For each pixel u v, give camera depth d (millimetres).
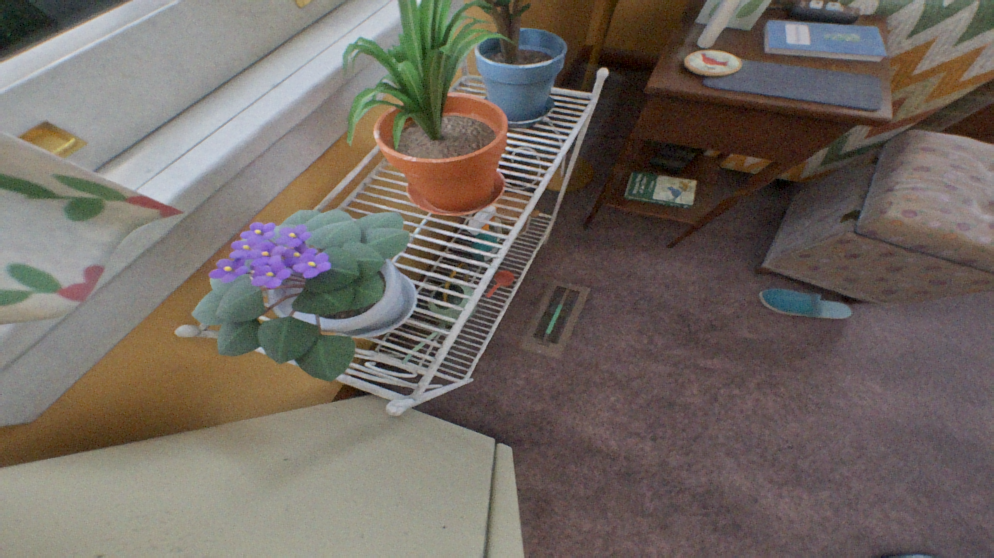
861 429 783
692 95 523
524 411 831
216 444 338
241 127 295
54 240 178
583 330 928
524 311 962
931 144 703
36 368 249
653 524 712
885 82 507
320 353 222
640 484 747
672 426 802
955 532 686
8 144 143
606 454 779
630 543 698
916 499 715
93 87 252
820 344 883
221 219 326
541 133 455
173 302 333
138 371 333
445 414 835
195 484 264
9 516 185
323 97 338
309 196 431
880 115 472
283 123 311
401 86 247
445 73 243
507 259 1051
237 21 315
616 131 1323
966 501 710
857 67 528
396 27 384
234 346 227
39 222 172
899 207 637
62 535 184
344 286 211
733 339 899
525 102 410
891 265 719
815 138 543
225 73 326
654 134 635
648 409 822
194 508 238
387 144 313
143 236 251
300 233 211
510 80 372
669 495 735
